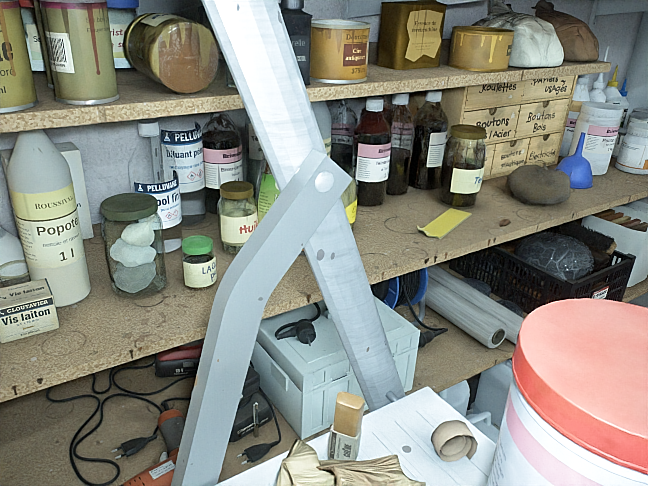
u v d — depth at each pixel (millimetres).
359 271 445
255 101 332
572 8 1656
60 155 771
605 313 287
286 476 368
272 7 313
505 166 1457
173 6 848
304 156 364
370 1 1155
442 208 1246
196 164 1061
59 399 1145
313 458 365
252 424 1068
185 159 1042
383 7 929
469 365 1298
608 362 251
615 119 1440
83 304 844
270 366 1125
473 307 1392
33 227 770
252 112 337
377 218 1181
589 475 231
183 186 1064
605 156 1477
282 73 331
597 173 1496
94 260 968
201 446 398
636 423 216
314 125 363
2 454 1013
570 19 1124
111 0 778
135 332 786
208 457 407
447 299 1435
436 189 1354
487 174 1430
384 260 1012
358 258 440
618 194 1374
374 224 1153
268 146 352
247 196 965
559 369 245
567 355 254
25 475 975
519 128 1425
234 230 976
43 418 1096
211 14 300
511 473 272
